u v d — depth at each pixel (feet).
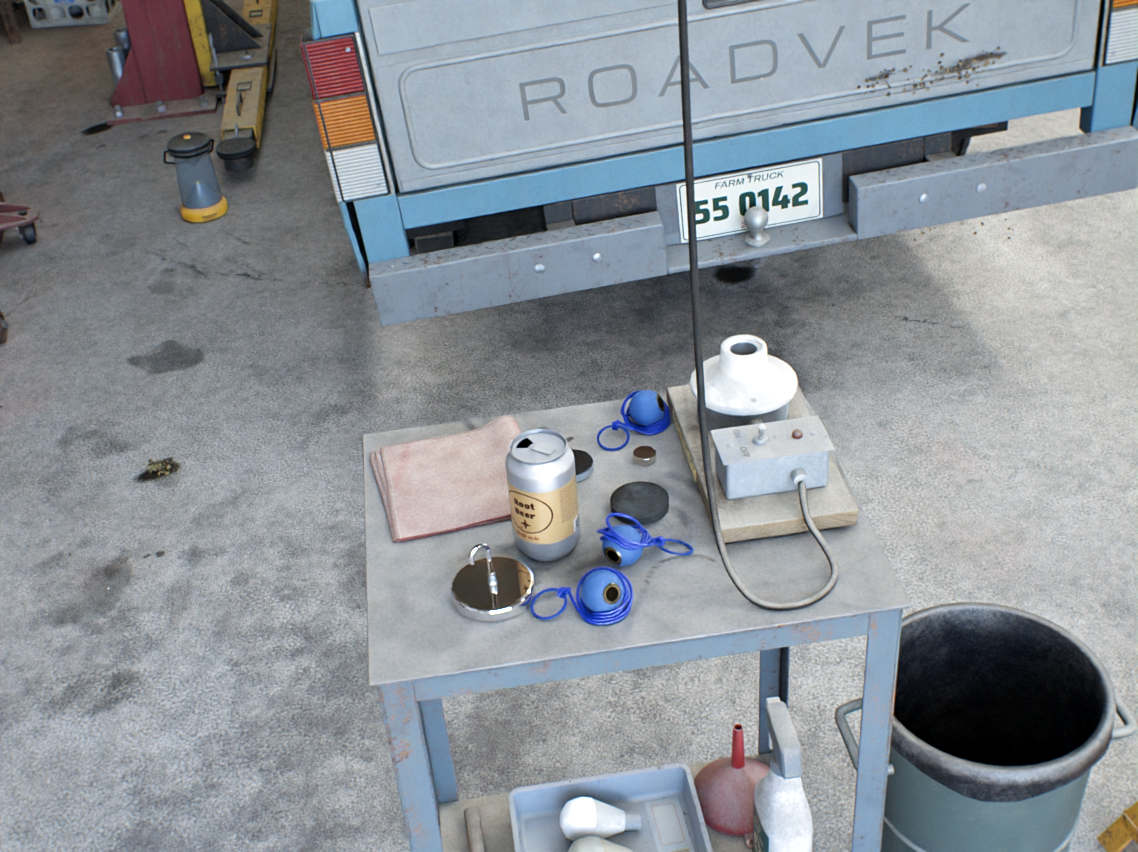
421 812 4.374
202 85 16.039
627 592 4.170
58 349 11.466
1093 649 7.800
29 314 12.011
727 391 4.680
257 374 10.911
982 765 5.094
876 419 9.805
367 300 11.787
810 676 7.783
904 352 10.507
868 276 11.516
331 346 11.190
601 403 5.138
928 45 8.779
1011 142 13.514
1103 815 6.859
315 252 12.609
